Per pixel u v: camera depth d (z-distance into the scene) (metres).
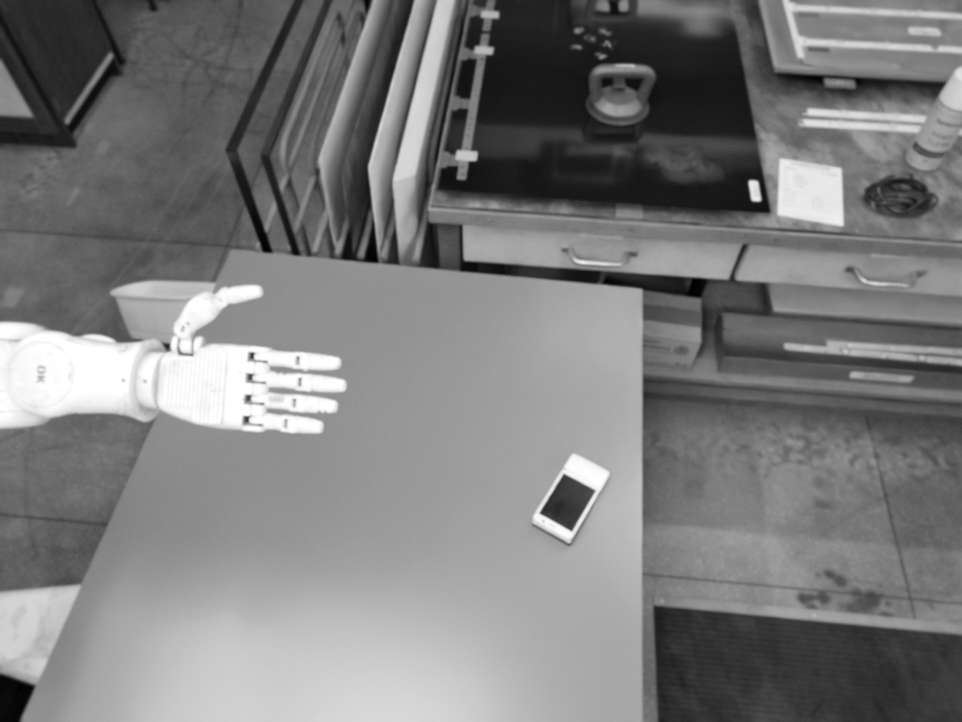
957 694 1.533
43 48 2.347
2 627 1.238
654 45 1.482
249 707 0.856
